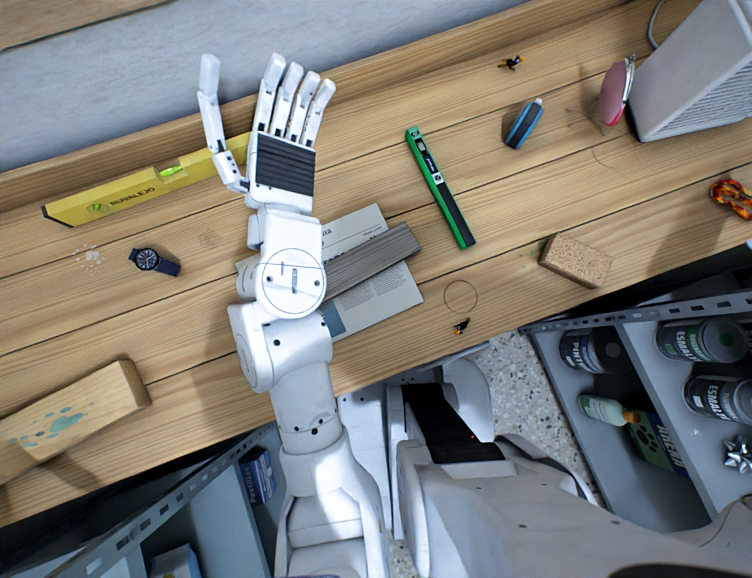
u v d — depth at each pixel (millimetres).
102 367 600
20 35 410
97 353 604
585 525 264
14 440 546
